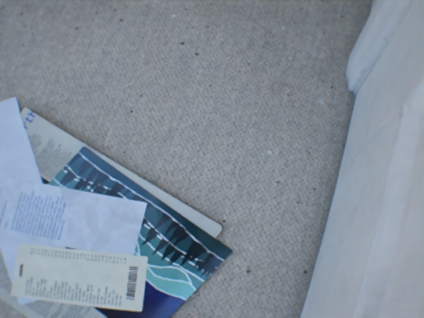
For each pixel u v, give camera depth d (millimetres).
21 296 591
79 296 593
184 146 648
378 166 433
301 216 624
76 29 696
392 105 439
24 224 616
